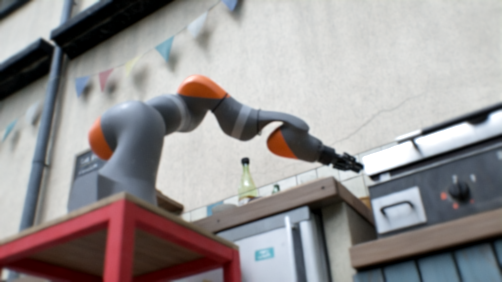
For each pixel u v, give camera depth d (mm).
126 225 962
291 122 1747
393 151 1303
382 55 2181
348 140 2089
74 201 1206
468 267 1049
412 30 2150
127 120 1341
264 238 1323
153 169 1332
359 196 1917
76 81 3468
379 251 1149
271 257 1286
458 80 1929
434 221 1156
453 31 2035
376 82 2137
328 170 2045
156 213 1059
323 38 2420
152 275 1395
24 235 1114
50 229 1073
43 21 4343
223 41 2840
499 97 1810
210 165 2471
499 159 1135
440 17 2099
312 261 1219
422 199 1194
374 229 1480
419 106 1974
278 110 2379
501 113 1190
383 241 1154
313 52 2417
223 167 2417
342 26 2385
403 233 1138
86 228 1015
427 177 1211
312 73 2362
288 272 1240
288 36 2562
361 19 2338
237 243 1365
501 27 1925
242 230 1372
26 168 3431
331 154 1784
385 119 2034
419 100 1985
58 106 3558
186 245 1145
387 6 2285
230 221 1405
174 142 2696
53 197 3101
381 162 1307
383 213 1218
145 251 1259
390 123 2013
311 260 1220
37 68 3841
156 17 3349
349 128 2112
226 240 1268
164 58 2999
